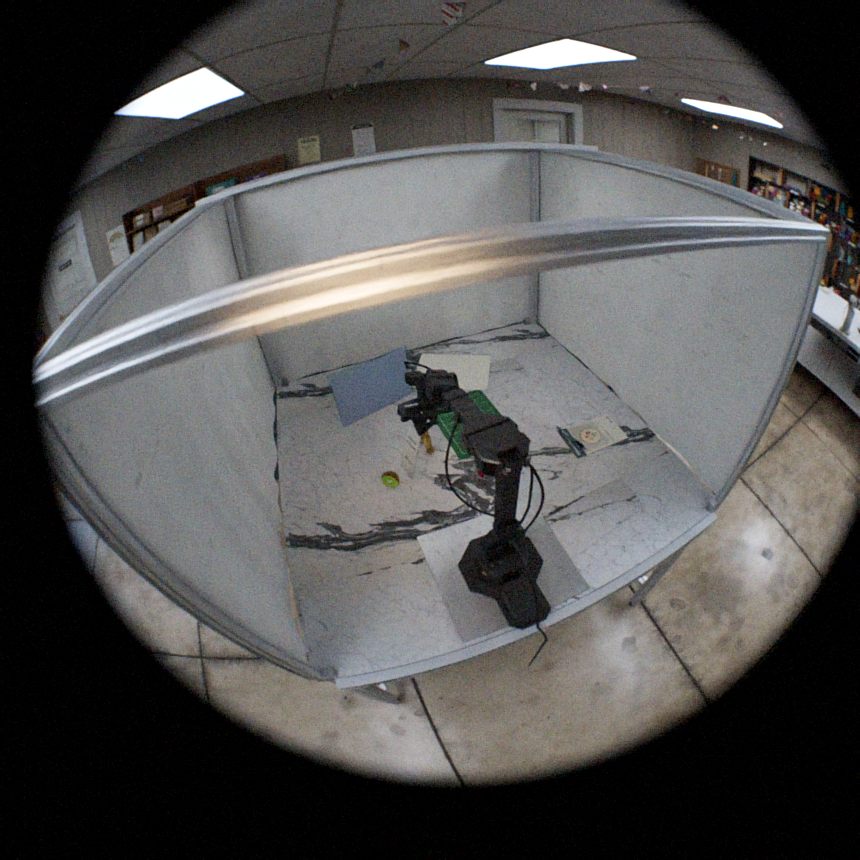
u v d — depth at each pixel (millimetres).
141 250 446
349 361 1718
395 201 1425
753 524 1665
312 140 3239
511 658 1332
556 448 1259
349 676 655
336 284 226
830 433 2058
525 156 1501
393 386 1463
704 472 1054
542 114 3932
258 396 1278
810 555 1315
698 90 2217
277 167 3251
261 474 1028
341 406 1345
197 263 821
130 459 362
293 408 1489
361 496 1133
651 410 1279
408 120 3462
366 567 926
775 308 705
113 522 239
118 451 334
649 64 1780
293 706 1050
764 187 3609
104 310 314
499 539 793
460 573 902
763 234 375
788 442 2116
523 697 1151
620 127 4188
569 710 1057
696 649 1155
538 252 273
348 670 665
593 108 3945
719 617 1260
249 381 1196
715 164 4372
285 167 3247
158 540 356
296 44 1232
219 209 1084
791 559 1361
